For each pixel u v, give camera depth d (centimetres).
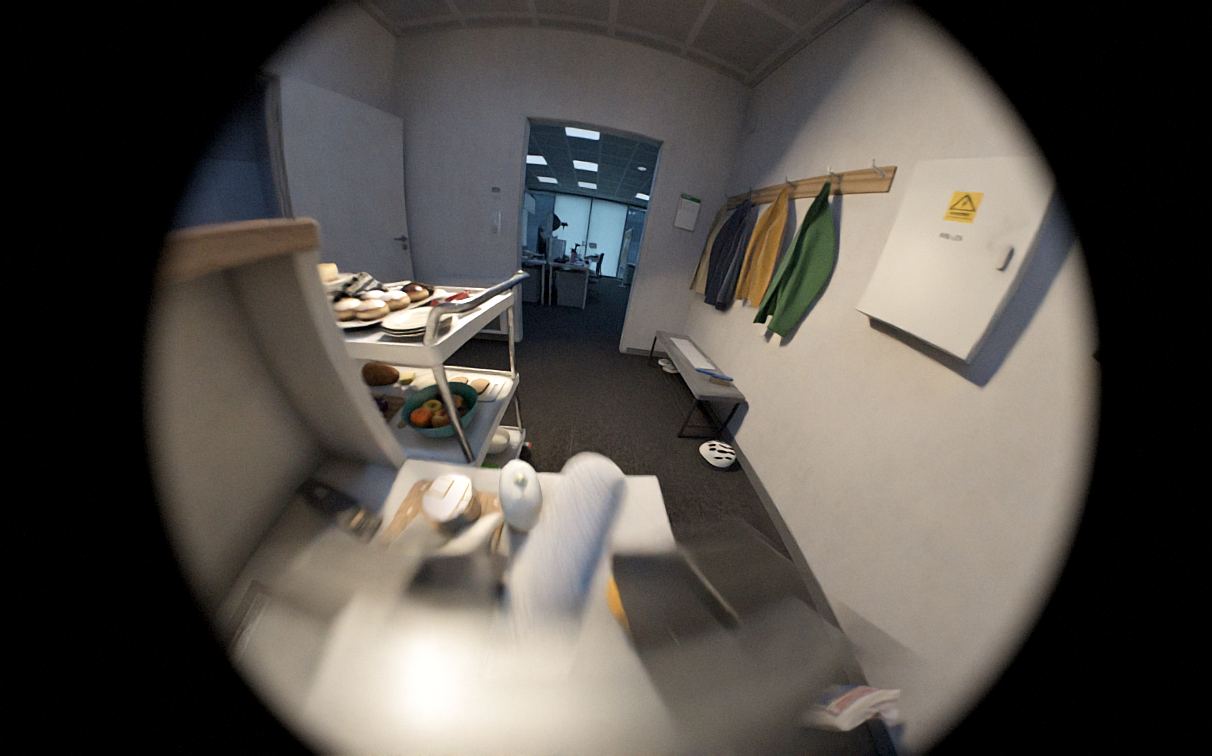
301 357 14.4
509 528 24.6
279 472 14.6
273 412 14.5
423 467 27.9
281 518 13.4
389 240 130.1
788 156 93.9
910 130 32.3
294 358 14.2
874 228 58.2
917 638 25.8
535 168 420.7
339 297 49.6
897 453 52.4
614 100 116.4
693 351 179.5
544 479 31.7
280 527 12.6
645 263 198.5
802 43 53.0
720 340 174.1
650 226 178.3
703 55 88.8
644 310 225.9
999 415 23.8
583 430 140.4
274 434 14.5
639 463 126.0
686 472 125.6
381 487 23.2
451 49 71.2
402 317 40.7
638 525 28.3
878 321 62.0
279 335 12.4
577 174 448.2
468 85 92.8
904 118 32.2
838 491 72.3
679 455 136.3
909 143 34.8
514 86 100.7
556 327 284.8
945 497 34.5
